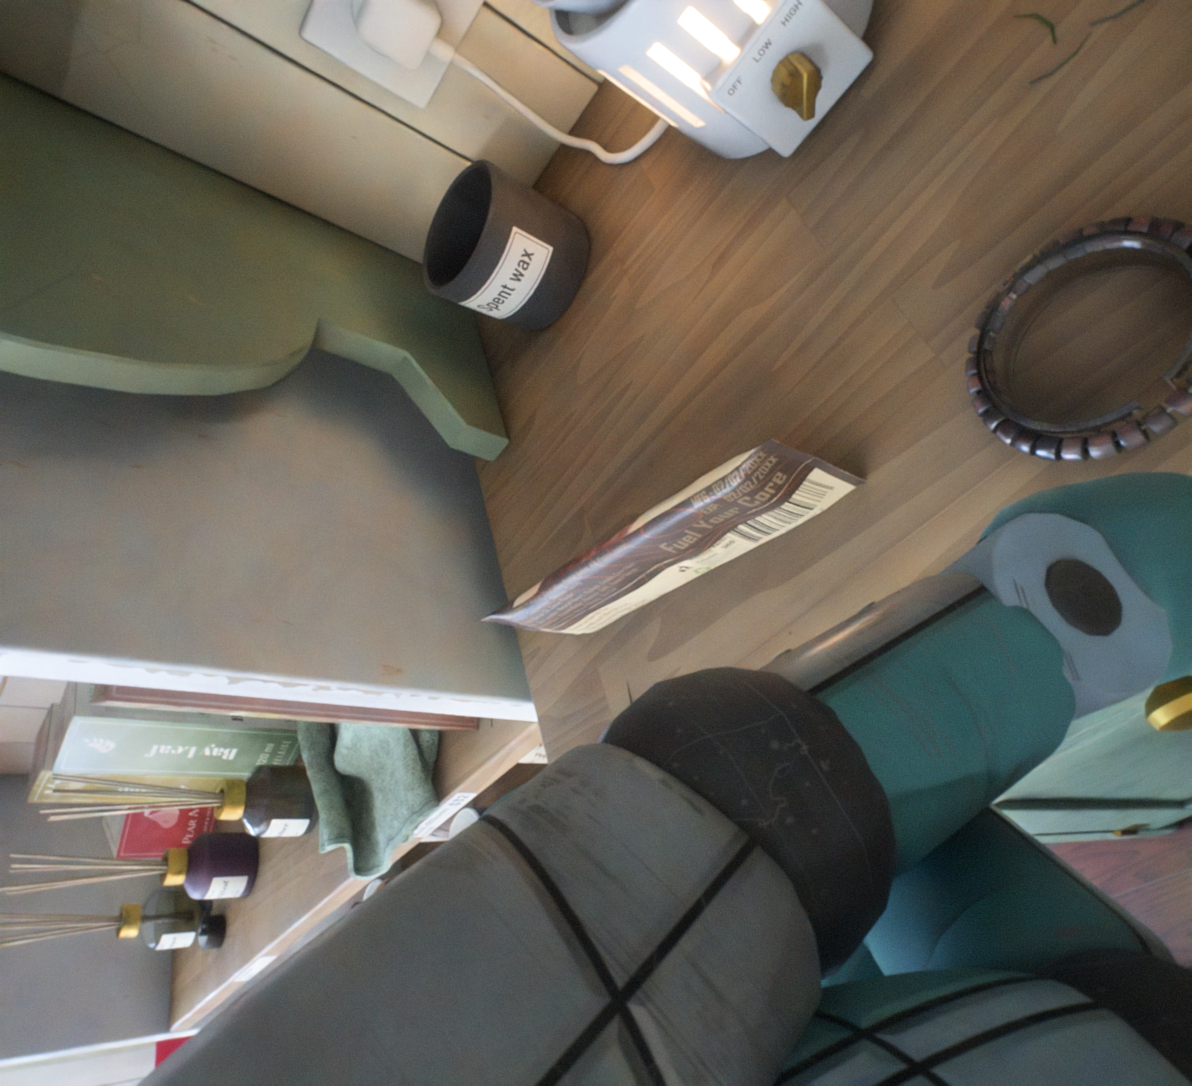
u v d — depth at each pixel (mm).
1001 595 77
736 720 62
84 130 474
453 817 1137
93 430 436
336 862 724
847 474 316
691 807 56
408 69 501
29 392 427
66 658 357
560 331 523
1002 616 75
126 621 381
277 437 517
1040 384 277
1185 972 57
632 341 462
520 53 519
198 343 421
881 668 70
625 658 411
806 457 301
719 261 418
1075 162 283
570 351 509
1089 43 289
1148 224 245
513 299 503
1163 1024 53
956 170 320
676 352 430
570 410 496
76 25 450
